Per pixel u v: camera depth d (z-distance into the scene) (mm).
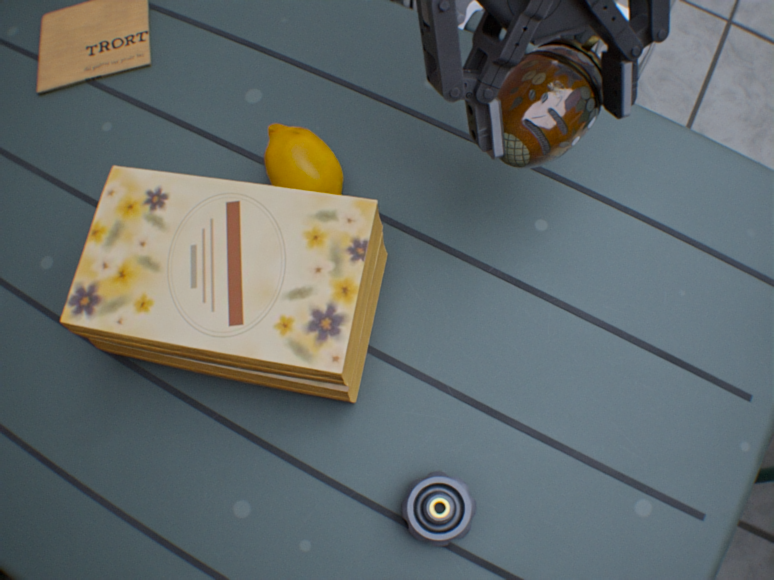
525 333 479
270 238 418
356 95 545
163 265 414
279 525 440
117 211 426
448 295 489
